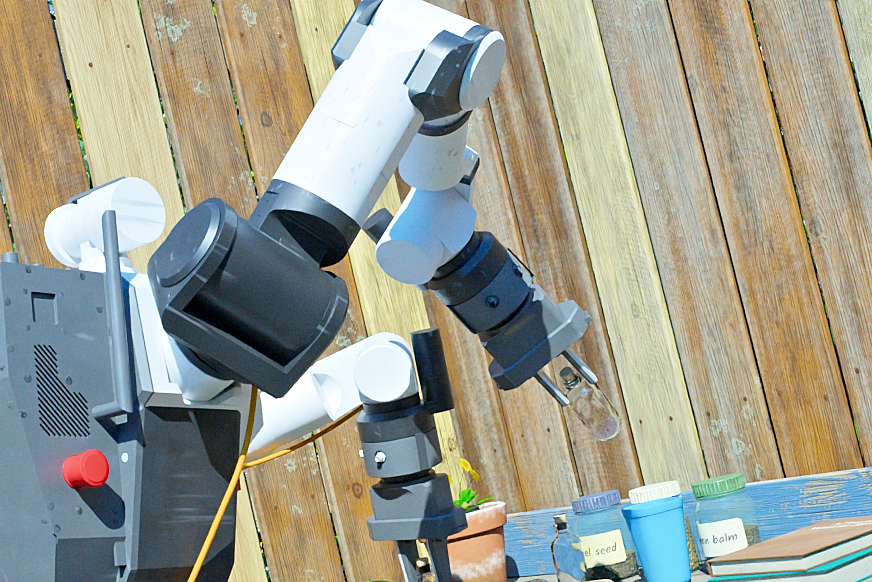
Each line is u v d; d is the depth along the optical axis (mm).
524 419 2430
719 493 1998
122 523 1480
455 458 2527
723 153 2089
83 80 2267
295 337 1485
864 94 1926
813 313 2020
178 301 1433
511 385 1834
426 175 1691
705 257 2137
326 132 1491
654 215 2191
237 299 1451
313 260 1510
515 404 2440
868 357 1972
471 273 1764
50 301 1475
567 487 2382
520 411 2434
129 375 1470
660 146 2167
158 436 1503
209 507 1551
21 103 2204
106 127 2275
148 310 1515
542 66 2319
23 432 1418
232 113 2401
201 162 2354
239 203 2379
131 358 1496
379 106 1494
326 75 2516
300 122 2471
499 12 2353
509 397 2447
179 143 2338
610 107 2223
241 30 2438
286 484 2338
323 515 2366
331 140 1487
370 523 1967
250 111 2420
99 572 1465
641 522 1989
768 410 2107
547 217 2338
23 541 1441
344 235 1494
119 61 2306
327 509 2372
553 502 2408
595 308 2296
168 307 1433
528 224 2369
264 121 2432
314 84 2502
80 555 1444
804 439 2057
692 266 2155
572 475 2374
